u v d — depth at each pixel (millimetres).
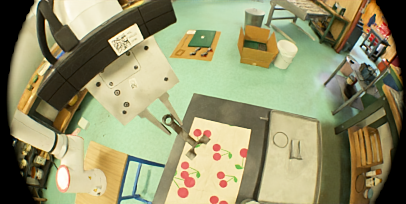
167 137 1349
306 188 326
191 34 2420
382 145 589
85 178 356
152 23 83
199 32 2368
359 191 564
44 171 932
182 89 1681
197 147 456
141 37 84
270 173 381
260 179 377
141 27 79
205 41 2165
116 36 70
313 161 374
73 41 56
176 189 379
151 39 144
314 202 287
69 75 59
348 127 945
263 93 1562
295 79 1654
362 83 835
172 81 184
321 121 1275
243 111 521
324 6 1757
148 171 1156
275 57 1733
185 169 416
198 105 552
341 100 1392
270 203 311
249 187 367
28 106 639
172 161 434
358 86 1496
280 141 437
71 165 324
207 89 1652
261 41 2082
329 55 1965
